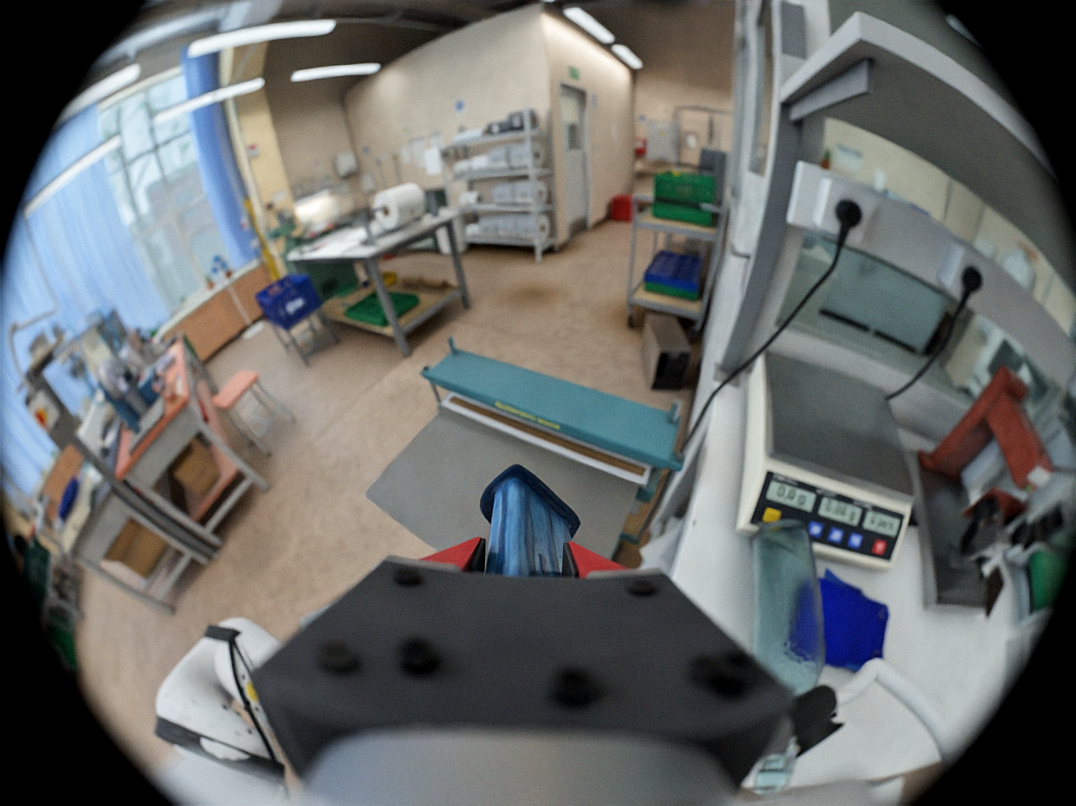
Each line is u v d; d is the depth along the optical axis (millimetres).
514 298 2727
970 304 181
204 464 1052
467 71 2354
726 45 2715
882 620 182
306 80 2359
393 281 2738
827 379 419
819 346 481
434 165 3152
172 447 808
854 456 304
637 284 2211
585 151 3478
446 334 2374
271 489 1372
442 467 521
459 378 578
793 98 203
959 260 155
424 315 2220
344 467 1492
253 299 3124
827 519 294
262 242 2364
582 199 3900
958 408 301
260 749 71
